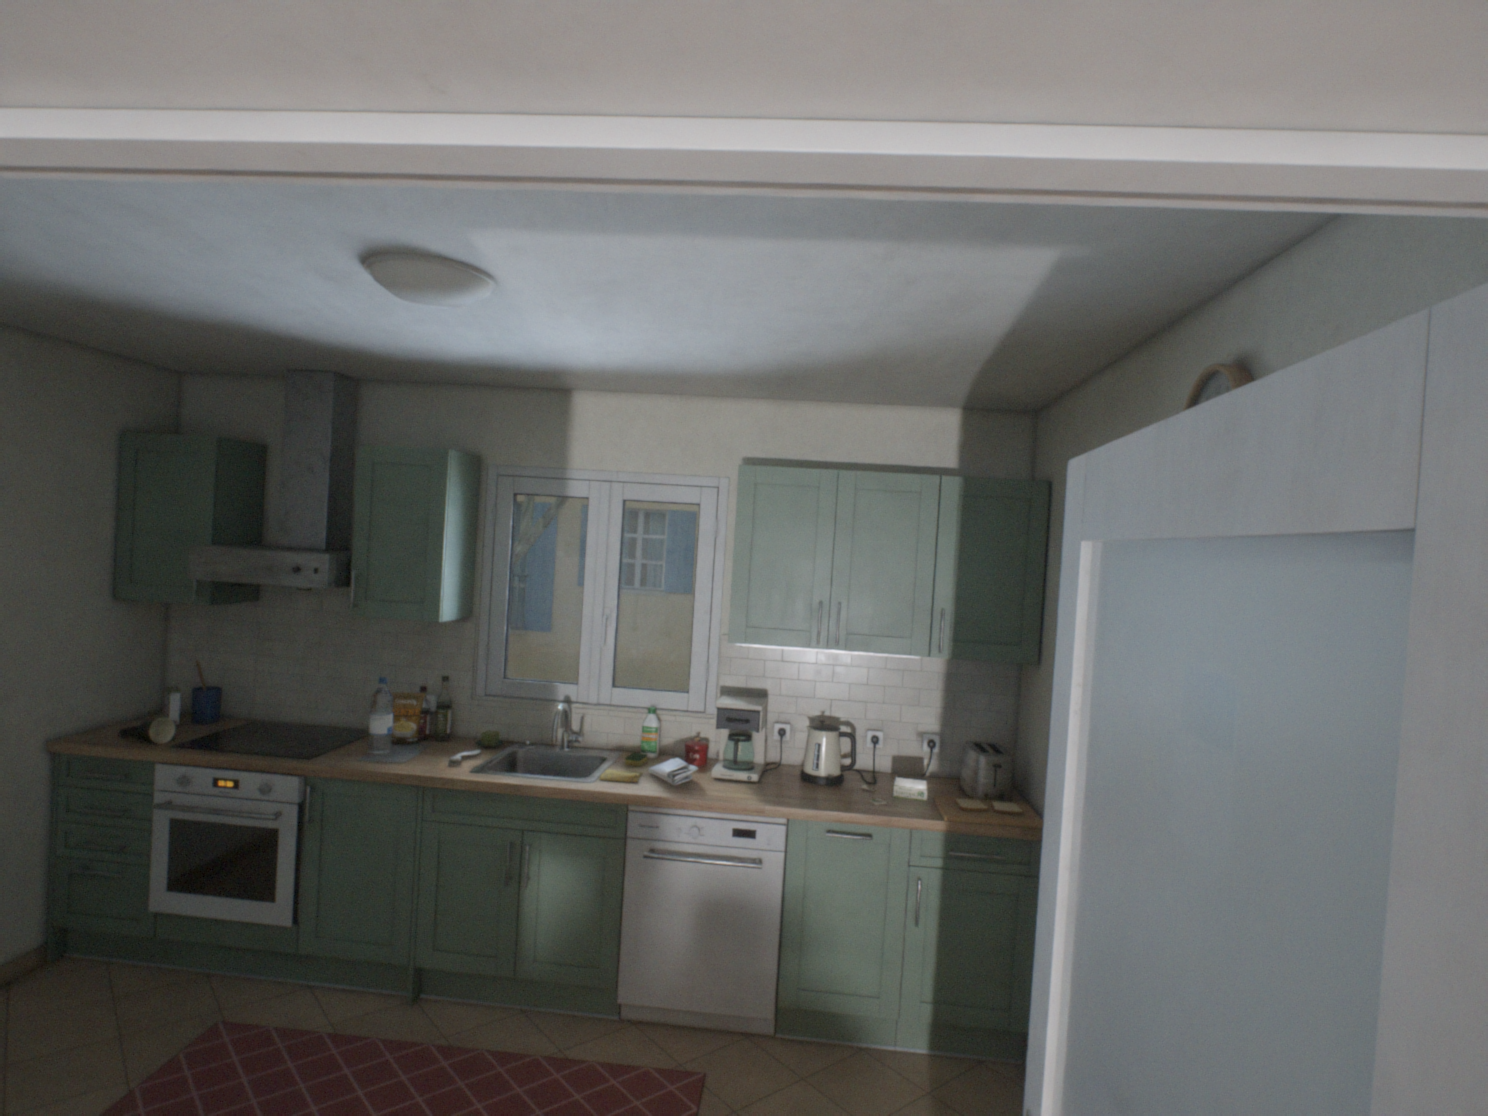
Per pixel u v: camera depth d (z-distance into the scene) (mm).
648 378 3467
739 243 1836
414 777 3285
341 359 3456
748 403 3791
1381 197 316
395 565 3603
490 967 3309
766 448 3787
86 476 3540
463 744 3786
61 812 3458
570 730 3866
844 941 3197
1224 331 1934
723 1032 3289
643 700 3852
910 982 3170
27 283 2533
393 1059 2987
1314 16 235
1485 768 401
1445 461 442
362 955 3353
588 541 3864
